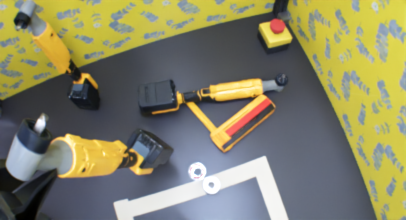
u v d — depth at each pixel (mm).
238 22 765
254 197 583
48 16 508
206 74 699
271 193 586
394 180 466
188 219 565
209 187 563
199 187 593
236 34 748
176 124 649
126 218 563
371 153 539
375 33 424
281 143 630
